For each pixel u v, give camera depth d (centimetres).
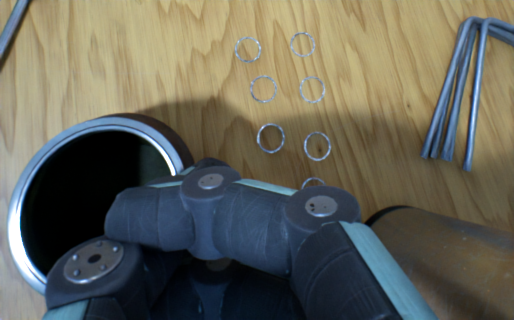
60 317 10.6
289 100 31.3
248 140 29.7
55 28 29.5
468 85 34.8
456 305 17.3
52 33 29.4
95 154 26.3
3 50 27.9
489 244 18.8
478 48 33.8
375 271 9.7
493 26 34.9
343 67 33.0
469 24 34.2
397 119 32.5
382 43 34.5
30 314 24.0
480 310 16.0
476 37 36.6
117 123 19.9
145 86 29.5
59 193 24.2
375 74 33.4
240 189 13.6
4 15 29.1
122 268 12.1
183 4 32.1
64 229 23.7
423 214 26.0
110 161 26.7
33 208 19.7
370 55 33.9
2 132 26.7
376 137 31.7
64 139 19.1
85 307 10.8
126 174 26.7
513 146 33.8
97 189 26.1
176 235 13.3
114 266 12.1
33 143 26.9
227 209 13.1
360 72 33.2
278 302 12.9
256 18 32.9
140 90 29.3
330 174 30.1
